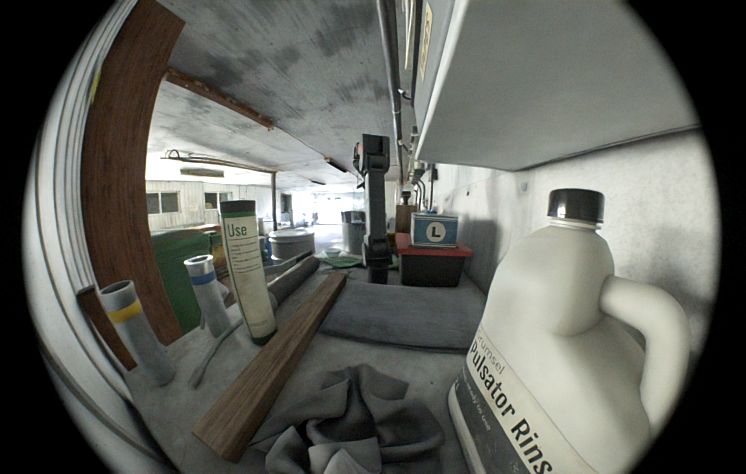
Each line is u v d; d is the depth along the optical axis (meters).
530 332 0.061
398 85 0.876
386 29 0.425
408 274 0.439
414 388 0.159
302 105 1.226
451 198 0.746
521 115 0.094
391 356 0.215
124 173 0.187
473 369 0.103
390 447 0.082
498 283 0.097
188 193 3.103
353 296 0.355
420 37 0.090
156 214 2.271
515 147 0.160
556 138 0.104
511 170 0.263
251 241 0.190
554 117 0.076
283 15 0.333
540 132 0.107
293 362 0.178
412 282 0.444
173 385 0.085
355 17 0.413
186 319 0.552
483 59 0.054
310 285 0.441
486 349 0.094
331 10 0.360
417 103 0.184
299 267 0.432
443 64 0.069
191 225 3.306
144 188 0.274
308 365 0.189
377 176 0.442
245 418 0.080
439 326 0.251
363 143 0.421
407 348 0.230
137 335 0.067
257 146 2.030
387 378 0.175
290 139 1.990
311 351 0.216
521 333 0.067
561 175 0.150
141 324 0.077
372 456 0.073
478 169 0.444
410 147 2.429
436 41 0.064
